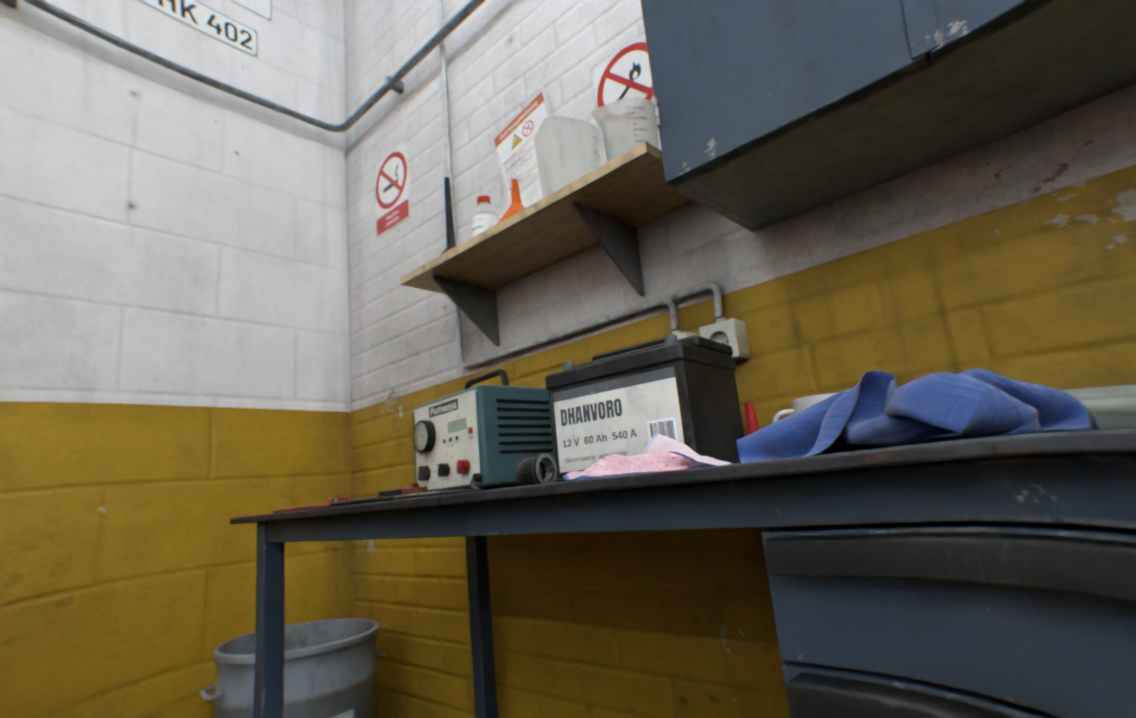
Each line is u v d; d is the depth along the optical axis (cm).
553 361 149.6
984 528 39.2
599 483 55.9
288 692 144.1
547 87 160.7
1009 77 76.6
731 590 112.3
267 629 113.0
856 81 75.7
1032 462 38.1
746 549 111.0
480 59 182.8
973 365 89.6
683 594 119.0
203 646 171.0
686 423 79.1
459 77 189.7
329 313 220.3
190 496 176.2
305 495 200.3
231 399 190.0
